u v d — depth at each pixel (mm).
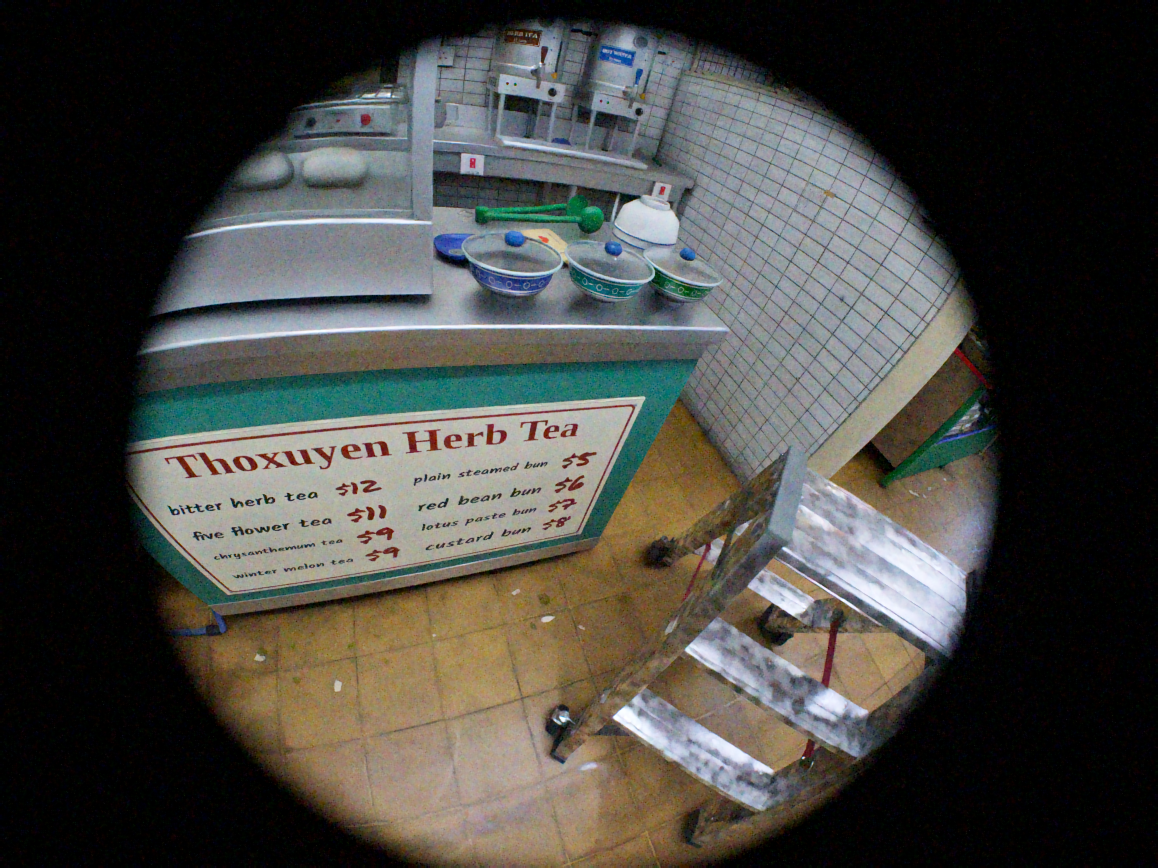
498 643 1027
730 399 1616
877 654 1200
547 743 890
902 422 1687
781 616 1093
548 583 1168
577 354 554
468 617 1056
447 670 956
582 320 500
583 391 621
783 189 1215
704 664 581
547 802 804
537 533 960
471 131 1434
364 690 882
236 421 456
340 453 552
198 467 479
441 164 1291
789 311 1290
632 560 1277
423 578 972
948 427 1483
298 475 557
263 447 495
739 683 568
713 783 655
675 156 1696
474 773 817
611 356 578
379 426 537
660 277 538
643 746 921
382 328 410
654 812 821
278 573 745
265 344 374
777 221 1267
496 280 441
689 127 1570
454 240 578
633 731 700
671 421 1799
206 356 356
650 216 587
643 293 595
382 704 871
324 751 772
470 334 449
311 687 855
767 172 1258
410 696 897
